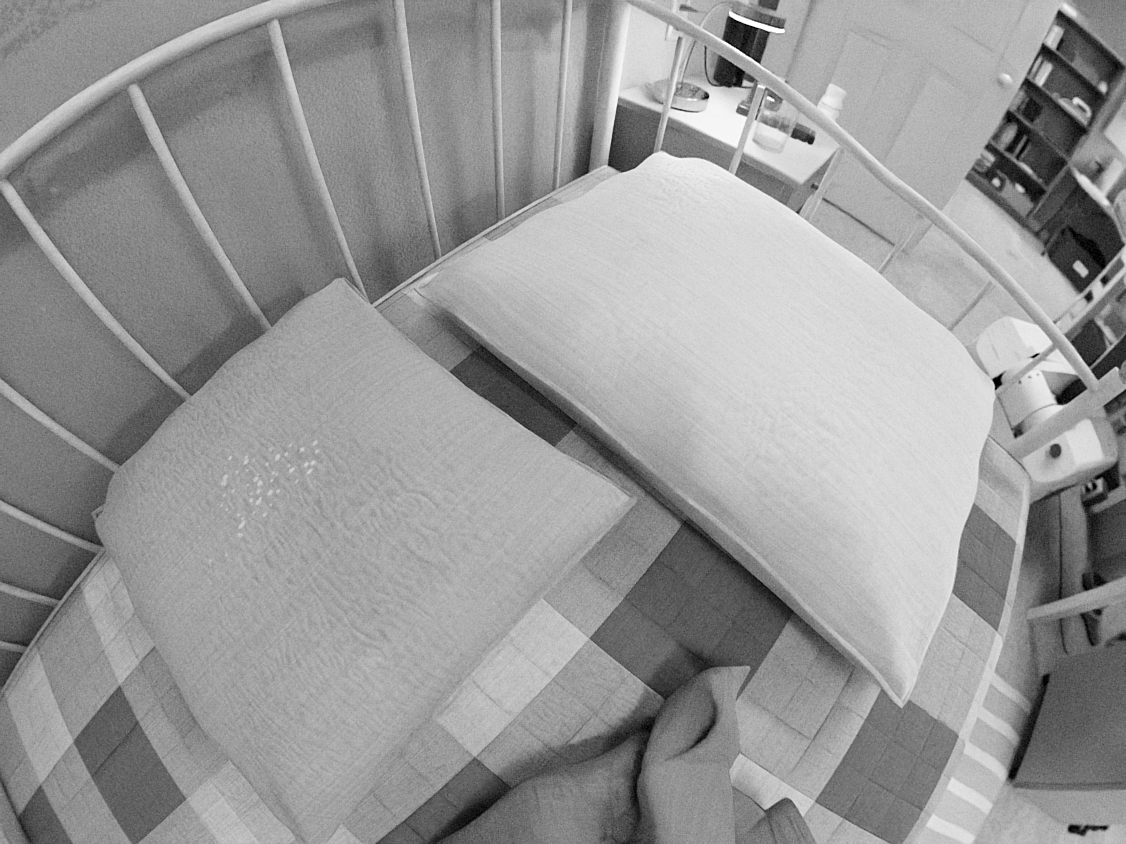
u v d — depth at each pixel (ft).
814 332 1.319
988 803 1.699
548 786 0.816
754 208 1.576
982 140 3.195
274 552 0.938
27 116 0.403
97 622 0.976
